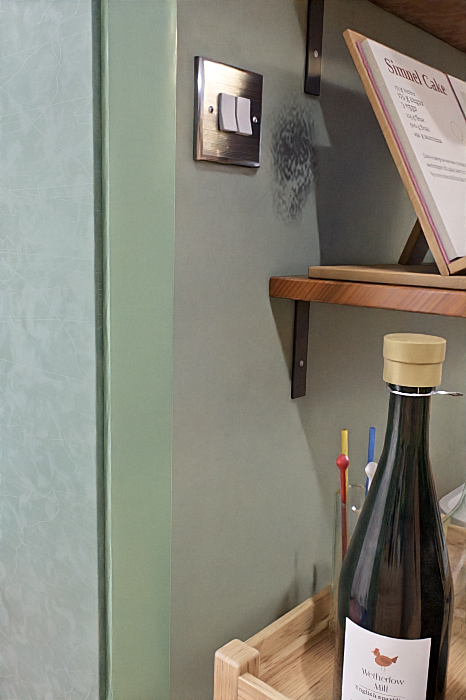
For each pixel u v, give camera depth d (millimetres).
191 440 630
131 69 506
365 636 479
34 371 598
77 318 543
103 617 578
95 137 504
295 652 626
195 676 685
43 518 617
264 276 679
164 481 586
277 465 742
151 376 557
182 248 587
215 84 578
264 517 737
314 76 688
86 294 531
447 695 572
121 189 515
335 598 687
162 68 520
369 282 619
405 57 651
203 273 611
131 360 547
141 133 518
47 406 590
